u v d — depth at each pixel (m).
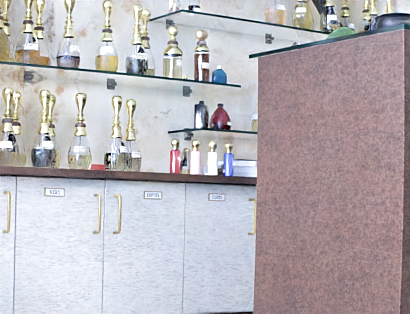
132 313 3.056
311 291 2.231
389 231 1.998
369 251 2.054
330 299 2.168
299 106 2.281
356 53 2.096
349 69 2.117
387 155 2.007
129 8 3.349
